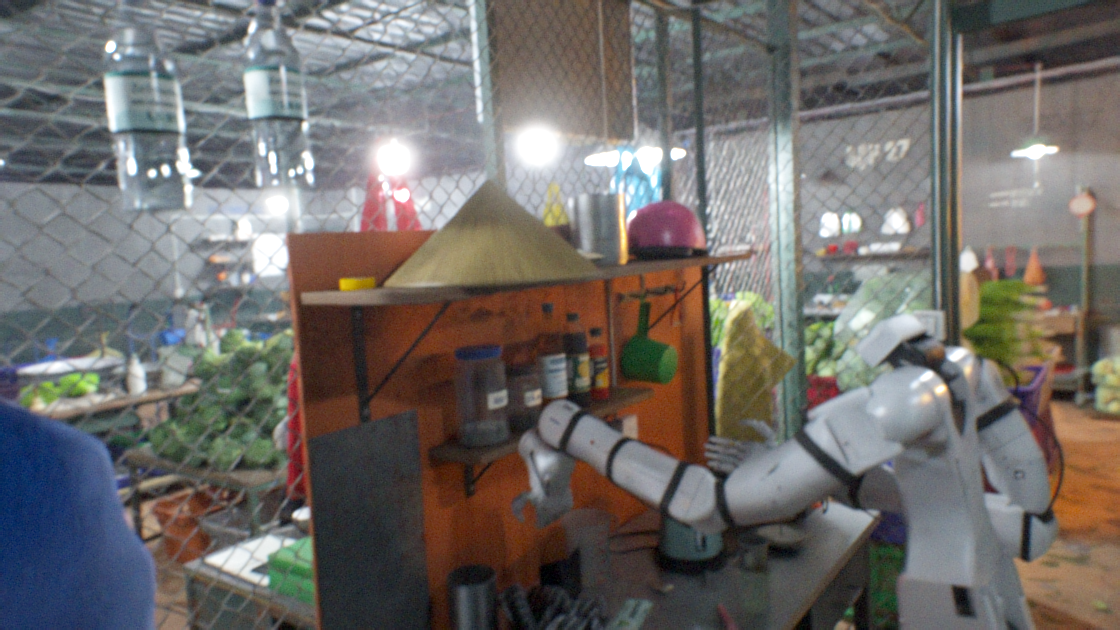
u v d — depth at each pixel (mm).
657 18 2508
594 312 2085
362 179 18811
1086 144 6460
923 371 1200
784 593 1698
